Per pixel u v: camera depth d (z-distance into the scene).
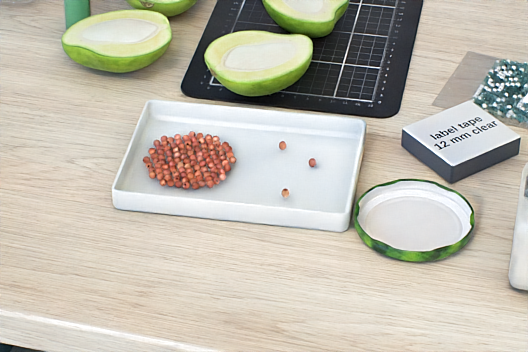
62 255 1.048
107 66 1.207
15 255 1.047
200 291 1.018
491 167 1.132
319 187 1.108
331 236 1.066
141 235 1.066
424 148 1.126
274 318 0.996
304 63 1.186
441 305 1.007
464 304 1.008
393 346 0.975
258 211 1.067
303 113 1.156
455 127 1.142
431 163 1.125
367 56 1.252
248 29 1.286
